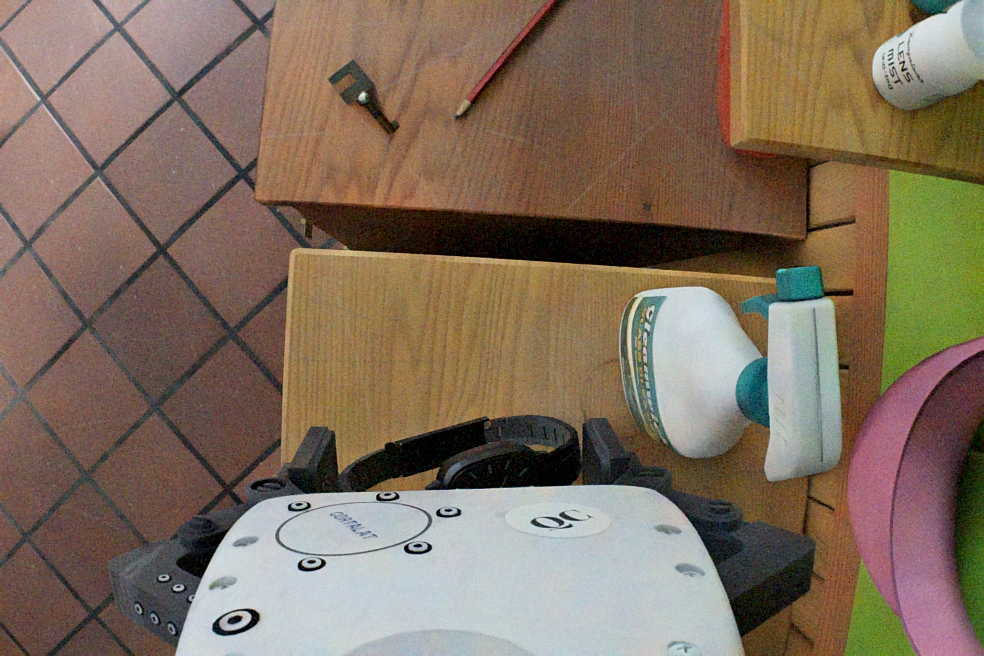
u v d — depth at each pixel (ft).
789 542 0.600
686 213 2.106
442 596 0.425
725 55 2.003
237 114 4.783
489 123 2.069
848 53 1.102
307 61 2.035
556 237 2.671
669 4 2.091
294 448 1.927
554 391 1.962
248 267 4.811
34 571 4.756
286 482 0.693
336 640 0.384
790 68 1.096
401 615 0.406
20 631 4.755
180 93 4.761
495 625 0.394
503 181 2.074
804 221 2.128
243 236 4.805
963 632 1.138
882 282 1.729
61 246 4.728
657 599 0.427
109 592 4.794
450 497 0.590
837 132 1.103
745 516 2.001
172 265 4.785
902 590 1.192
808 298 1.100
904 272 1.633
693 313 1.546
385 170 2.055
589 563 0.467
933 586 1.199
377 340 1.933
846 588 1.768
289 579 0.455
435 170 2.063
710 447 1.561
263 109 2.032
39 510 4.752
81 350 4.752
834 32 1.100
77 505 4.770
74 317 4.744
